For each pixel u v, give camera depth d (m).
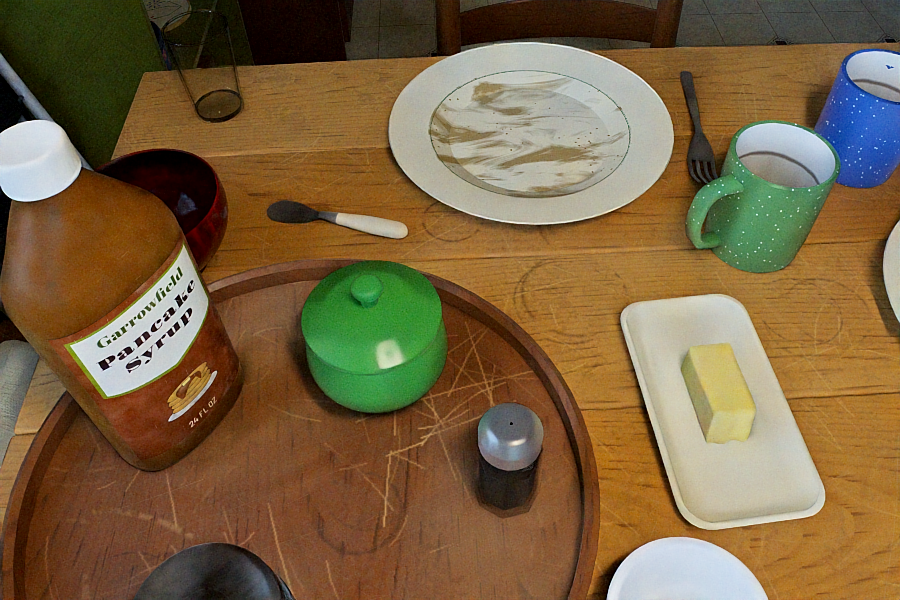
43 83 1.339
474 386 0.504
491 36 1.079
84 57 1.302
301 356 0.522
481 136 0.710
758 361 0.541
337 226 0.650
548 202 0.636
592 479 0.440
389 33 2.186
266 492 0.459
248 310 0.549
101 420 0.414
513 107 0.736
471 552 0.433
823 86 0.762
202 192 0.627
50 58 1.299
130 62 1.316
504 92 0.752
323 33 1.986
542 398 0.496
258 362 0.520
